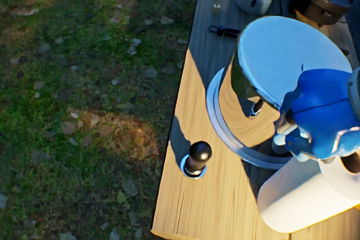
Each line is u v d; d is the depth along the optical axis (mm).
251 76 497
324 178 364
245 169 606
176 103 661
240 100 539
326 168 370
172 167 585
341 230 565
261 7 833
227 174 595
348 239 556
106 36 1752
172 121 640
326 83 262
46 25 1742
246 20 840
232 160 612
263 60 520
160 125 1513
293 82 506
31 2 1839
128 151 1418
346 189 358
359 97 231
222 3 864
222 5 858
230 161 610
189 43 756
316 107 259
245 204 569
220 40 779
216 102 648
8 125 1373
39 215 1192
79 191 1282
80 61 1638
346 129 248
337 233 560
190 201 556
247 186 588
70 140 1395
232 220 549
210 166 598
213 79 707
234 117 579
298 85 290
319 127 258
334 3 751
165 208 542
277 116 490
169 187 564
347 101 244
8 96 1455
